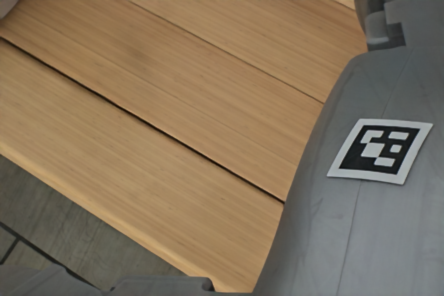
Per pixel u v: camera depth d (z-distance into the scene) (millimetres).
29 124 340
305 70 328
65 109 340
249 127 324
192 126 328
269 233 309
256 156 320
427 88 136
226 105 329
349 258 116
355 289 112
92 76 343
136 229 318
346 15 333
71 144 334
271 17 338
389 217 117
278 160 318
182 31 343
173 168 324
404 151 123
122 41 346
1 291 175
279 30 336
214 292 150
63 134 336
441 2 182
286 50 332
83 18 353
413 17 178
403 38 180
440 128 125
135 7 350
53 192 1313
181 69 337
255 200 314
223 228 313
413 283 110
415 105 133
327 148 133
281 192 313
